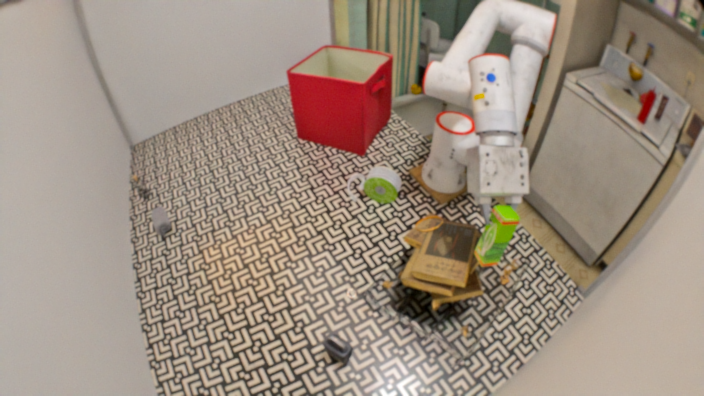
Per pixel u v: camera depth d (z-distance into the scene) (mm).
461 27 2571
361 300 751
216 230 911
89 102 819
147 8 902
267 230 904
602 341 238
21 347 229
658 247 282
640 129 912
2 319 211
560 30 1115
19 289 278
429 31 1810
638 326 169
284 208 956
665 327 115
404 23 1676
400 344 671
